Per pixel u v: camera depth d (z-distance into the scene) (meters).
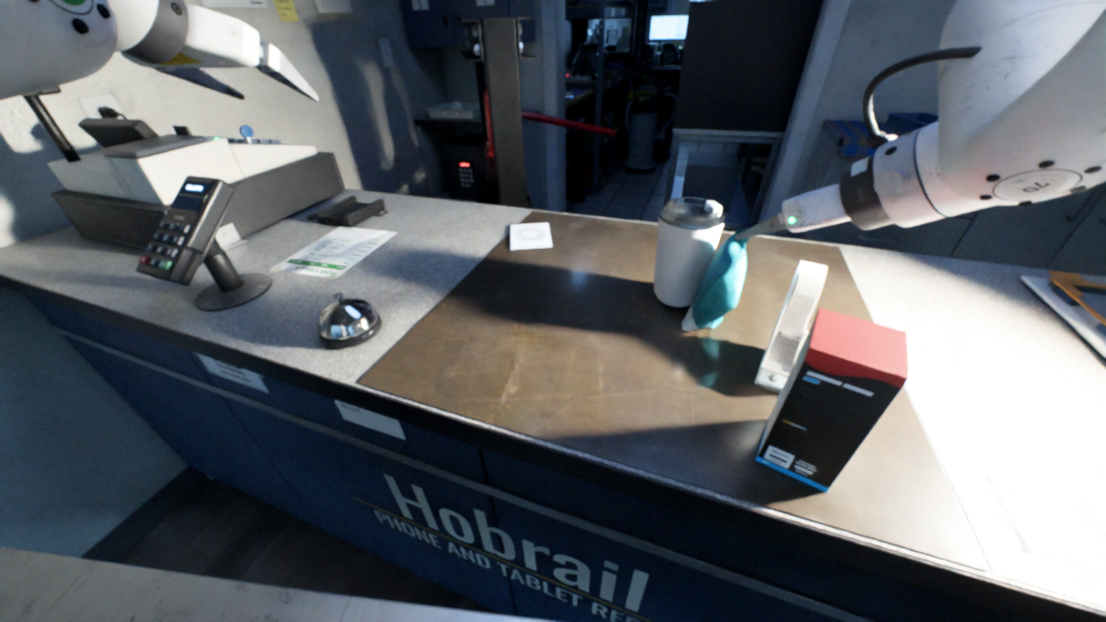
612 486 0.399
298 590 0.298
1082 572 0.293
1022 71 0.193
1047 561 0.300
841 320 0.320
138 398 1.055
